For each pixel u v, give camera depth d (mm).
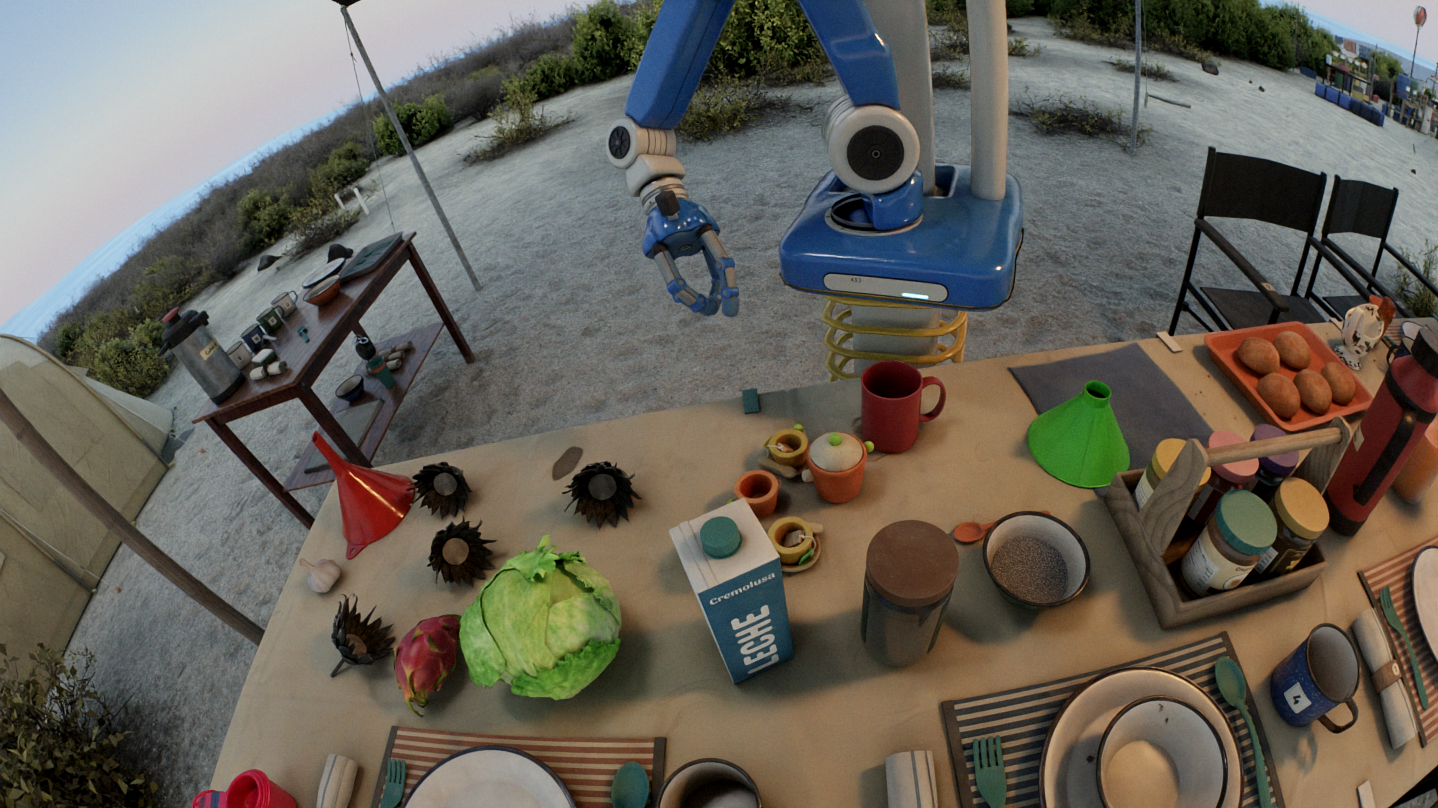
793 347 2107
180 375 4732
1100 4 6349
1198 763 335
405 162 9509
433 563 732
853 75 519
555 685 524
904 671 529
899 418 672
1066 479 609
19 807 805
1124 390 674
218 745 1501
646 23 6387
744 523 461
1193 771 337
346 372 3125
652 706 578
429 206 5628
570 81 10488
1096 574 524
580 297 2858
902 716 499
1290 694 319
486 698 631
